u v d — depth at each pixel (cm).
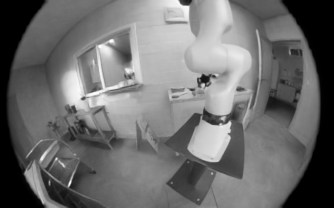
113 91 85.5
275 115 92.0
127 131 139.4
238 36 70.6
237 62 15.3
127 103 117.5
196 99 65.0
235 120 111.0
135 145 125.6
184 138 33.8
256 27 50.1
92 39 73.6
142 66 97.5
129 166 85.8
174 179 65.9
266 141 59.7
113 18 63.9
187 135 35.3
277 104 124.4
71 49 71.9
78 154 88.2
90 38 72.1
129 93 111.5
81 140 128.3
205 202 34.1
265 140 62.5
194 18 23.6
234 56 14.9
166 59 94.4
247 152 65.6
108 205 29.8
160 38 83.0
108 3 46.9
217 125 23.0
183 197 44.9
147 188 57.7
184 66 97.8
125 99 115.0
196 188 50.7
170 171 77.4
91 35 70.2
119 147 120.4
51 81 88.4
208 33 14.3
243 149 19.0
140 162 92.9
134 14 65.2
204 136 24.0
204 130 25.3
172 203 40.3
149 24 74.0
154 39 83.4
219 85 22.0
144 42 84.7
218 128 22.7
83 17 46.9
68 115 90.8
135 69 99.0
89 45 75.7
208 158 21.0
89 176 56.9
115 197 41.6
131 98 114.5
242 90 69.1
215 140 21.3
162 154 104.7
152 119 128.3
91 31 66.9
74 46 71.1
